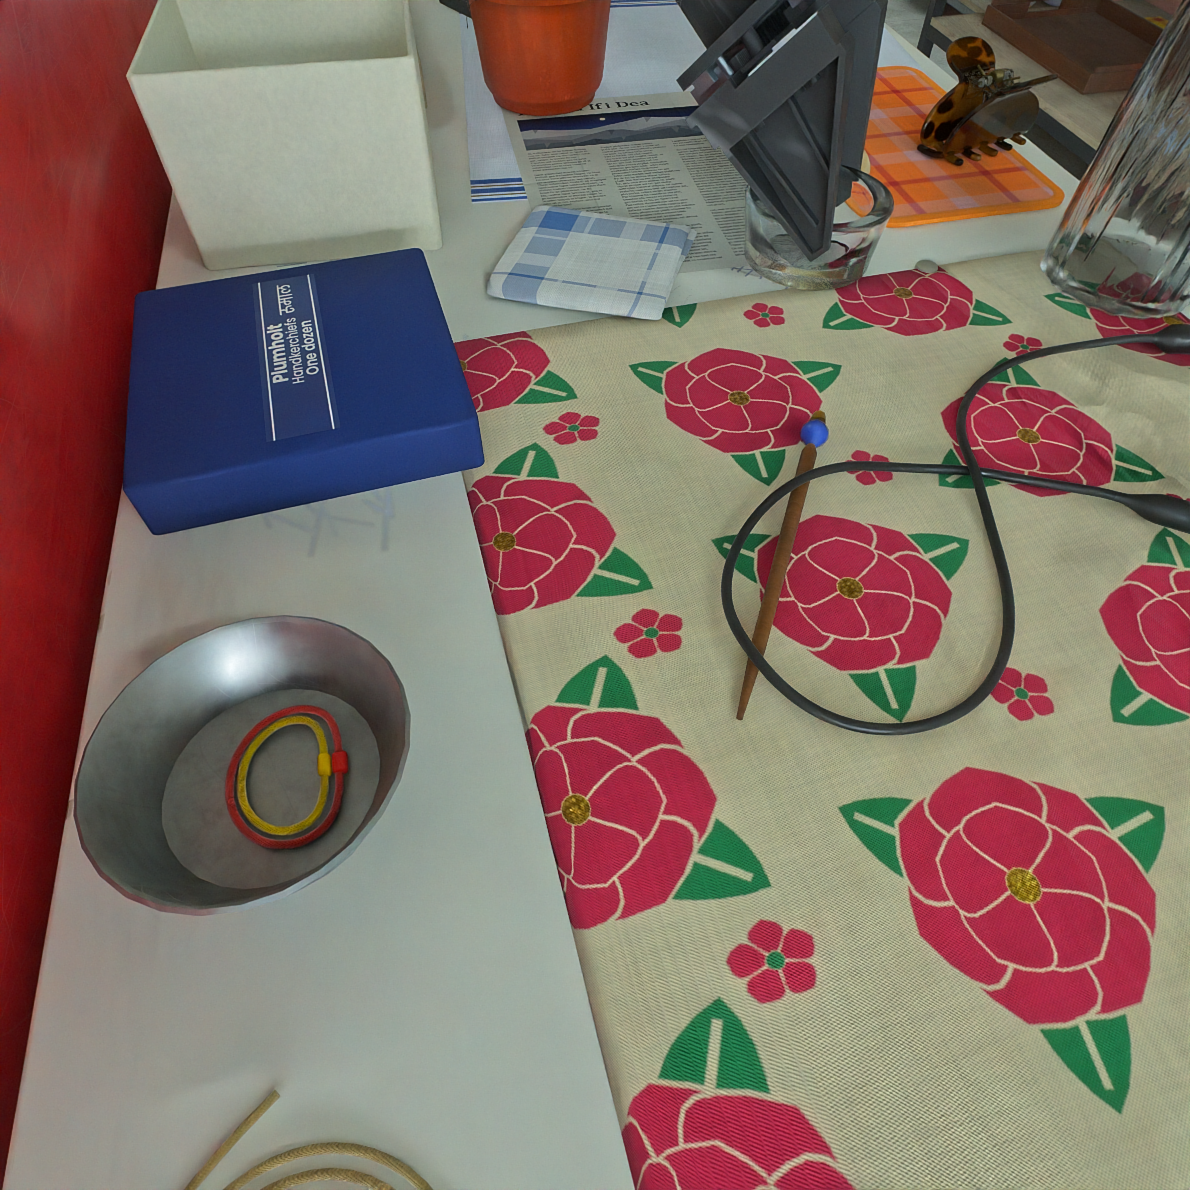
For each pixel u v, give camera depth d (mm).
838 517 342
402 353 365
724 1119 212
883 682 293
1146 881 250
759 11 351
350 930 242
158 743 267
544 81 553
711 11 377
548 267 444
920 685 292
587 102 586
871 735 280
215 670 277
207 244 444
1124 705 287
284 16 478
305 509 346
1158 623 309
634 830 259
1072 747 277
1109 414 383
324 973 234
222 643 275
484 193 511
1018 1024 226
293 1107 214
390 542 335
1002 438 372
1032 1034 224
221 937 240
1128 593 318
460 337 420
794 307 434
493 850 256
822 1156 207
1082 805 264
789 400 388
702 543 333
